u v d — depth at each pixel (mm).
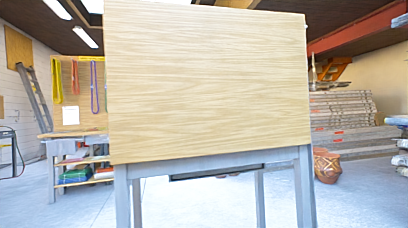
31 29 4638
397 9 2681
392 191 2120
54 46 5732
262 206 1094
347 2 2591
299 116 737
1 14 3992
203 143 642
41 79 5304
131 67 591
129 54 591
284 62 726
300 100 740
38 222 1826
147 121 600
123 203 591
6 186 2896
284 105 722
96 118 2597
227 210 1846
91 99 2536
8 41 4237
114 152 574
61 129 2494
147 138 598
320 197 2023
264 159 719
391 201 1909
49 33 4866
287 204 1906
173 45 624
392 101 4668
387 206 1820
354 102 3729
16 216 1975
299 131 736
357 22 3128
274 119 710
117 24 584
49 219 1864
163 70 615
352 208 1793
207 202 2031
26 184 2920
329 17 2980
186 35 636
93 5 4295
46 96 5487
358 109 3750
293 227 1539
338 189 2199
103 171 2472
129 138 585
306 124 744
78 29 4591
